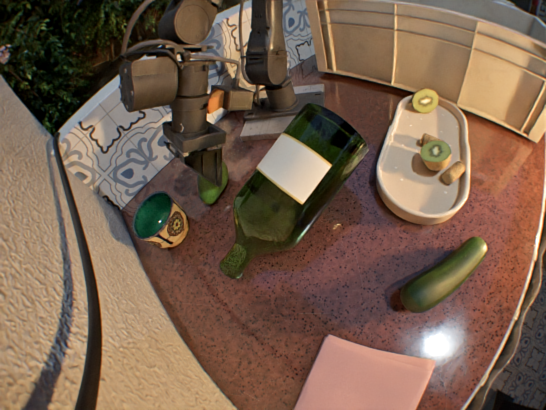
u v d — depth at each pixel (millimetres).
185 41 236
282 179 257
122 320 202
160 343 229
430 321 232
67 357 93
